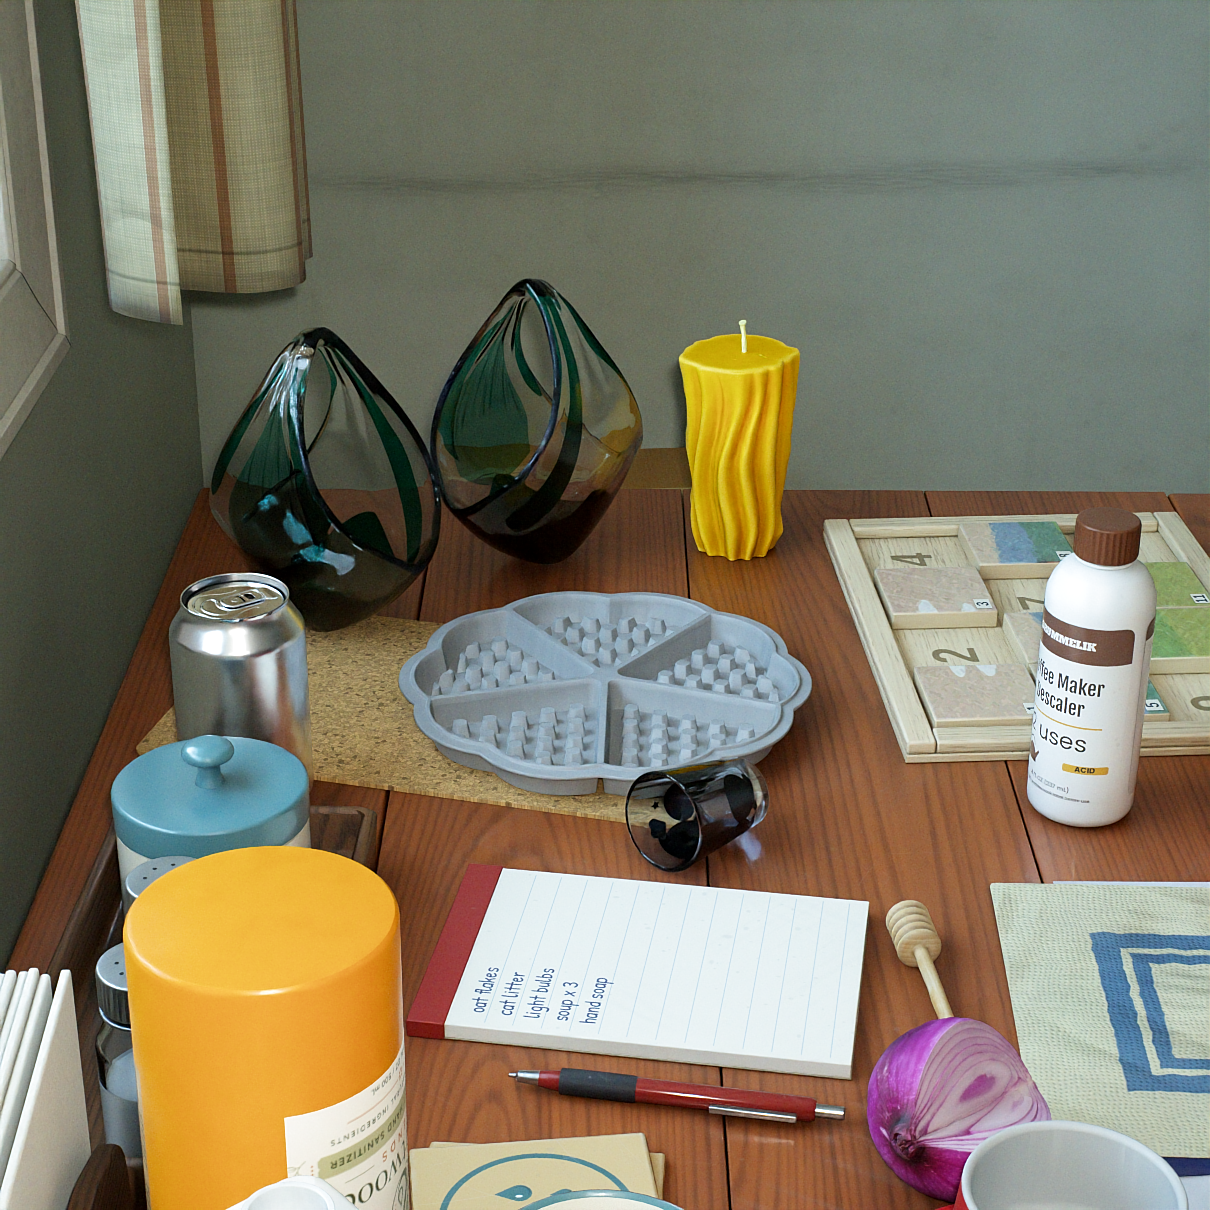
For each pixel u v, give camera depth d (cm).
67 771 154.2
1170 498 155.9
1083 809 116.8
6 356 132.7
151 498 182.1
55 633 150.6
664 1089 97.1
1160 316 198.5
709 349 143.5
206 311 198.8
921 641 135.3
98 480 163.1
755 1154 94.9
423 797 120.3
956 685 128.1
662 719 125.7
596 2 187.5
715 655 133.3
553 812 118.9
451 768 122.5
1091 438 203.3
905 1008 103.9
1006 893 112.0
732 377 140.2
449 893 112.2
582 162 193.1
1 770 137.3
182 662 113.9
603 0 187.4
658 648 131.2
